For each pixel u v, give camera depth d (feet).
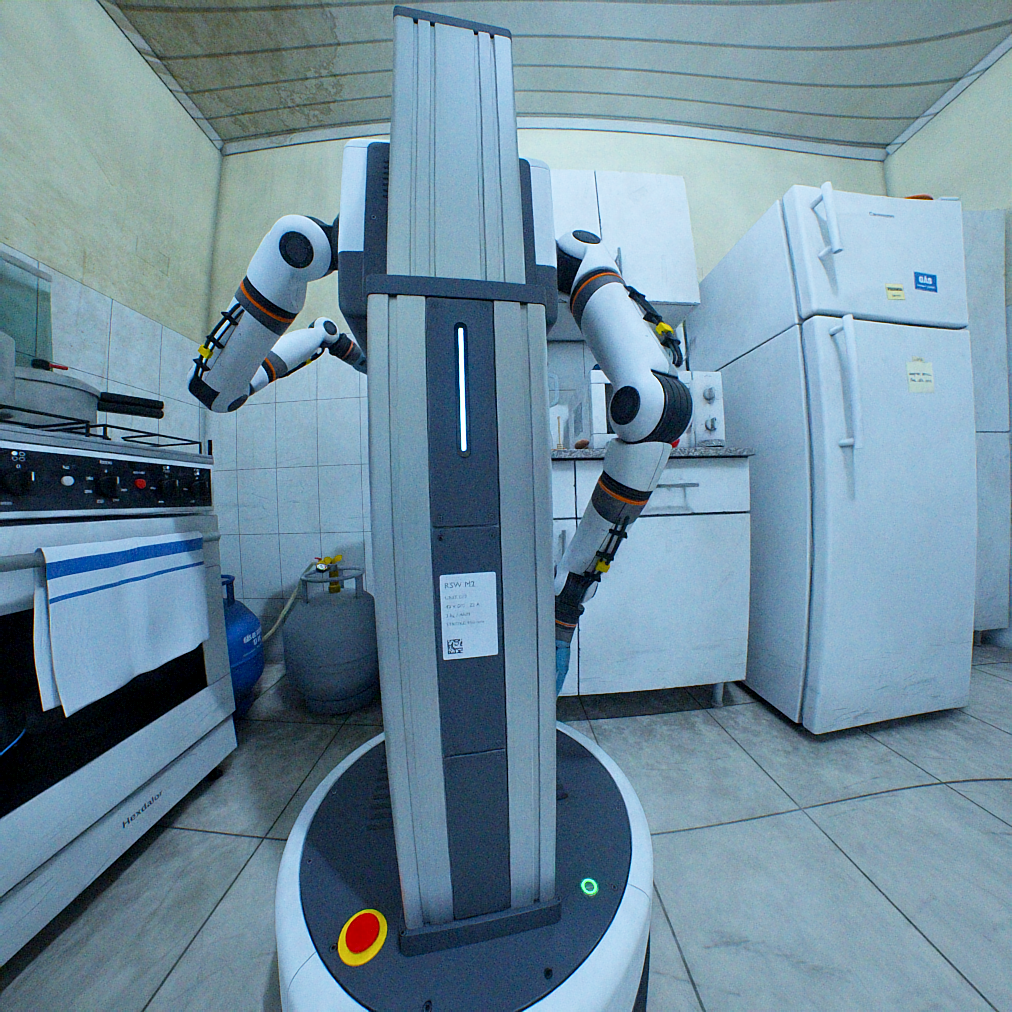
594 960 0.850
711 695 3.525
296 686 3.310
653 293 3.609
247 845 1.908
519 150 4.590
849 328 2.275
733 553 3.097
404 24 0.910
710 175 4.607
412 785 0.909
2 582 1.234
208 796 2.267
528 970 0.838
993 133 3.600
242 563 4.667
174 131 3.729
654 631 3.104
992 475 3.501
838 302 2.460
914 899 1.430
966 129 3.782
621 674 3.109
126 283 3.345
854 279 2.457
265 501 4.655
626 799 1.468
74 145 2.768
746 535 3.095
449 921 0.918
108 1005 1.227
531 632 0.968
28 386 1.897
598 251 1.586
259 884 1.670
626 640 3.104
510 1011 0.753
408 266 0.929
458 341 0.906
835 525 2.488
